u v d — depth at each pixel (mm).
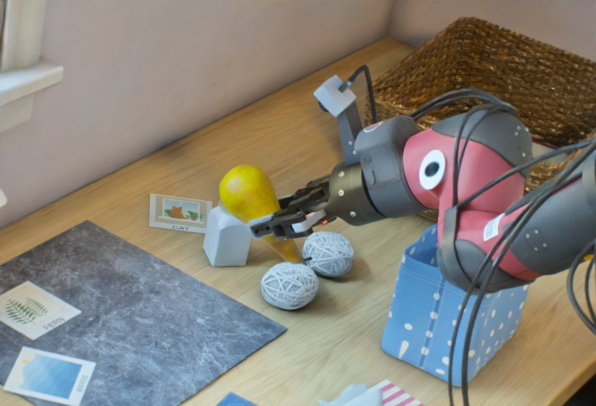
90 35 2140
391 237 2308
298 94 2630
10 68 2010
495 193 1740
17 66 2020
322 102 1855
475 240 1689
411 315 2025
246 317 2072
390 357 2062
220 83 2474
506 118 1781
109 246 2152
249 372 1982
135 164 2349
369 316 2131
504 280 1687
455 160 1732
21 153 2122
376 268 2232
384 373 2031
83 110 2199
